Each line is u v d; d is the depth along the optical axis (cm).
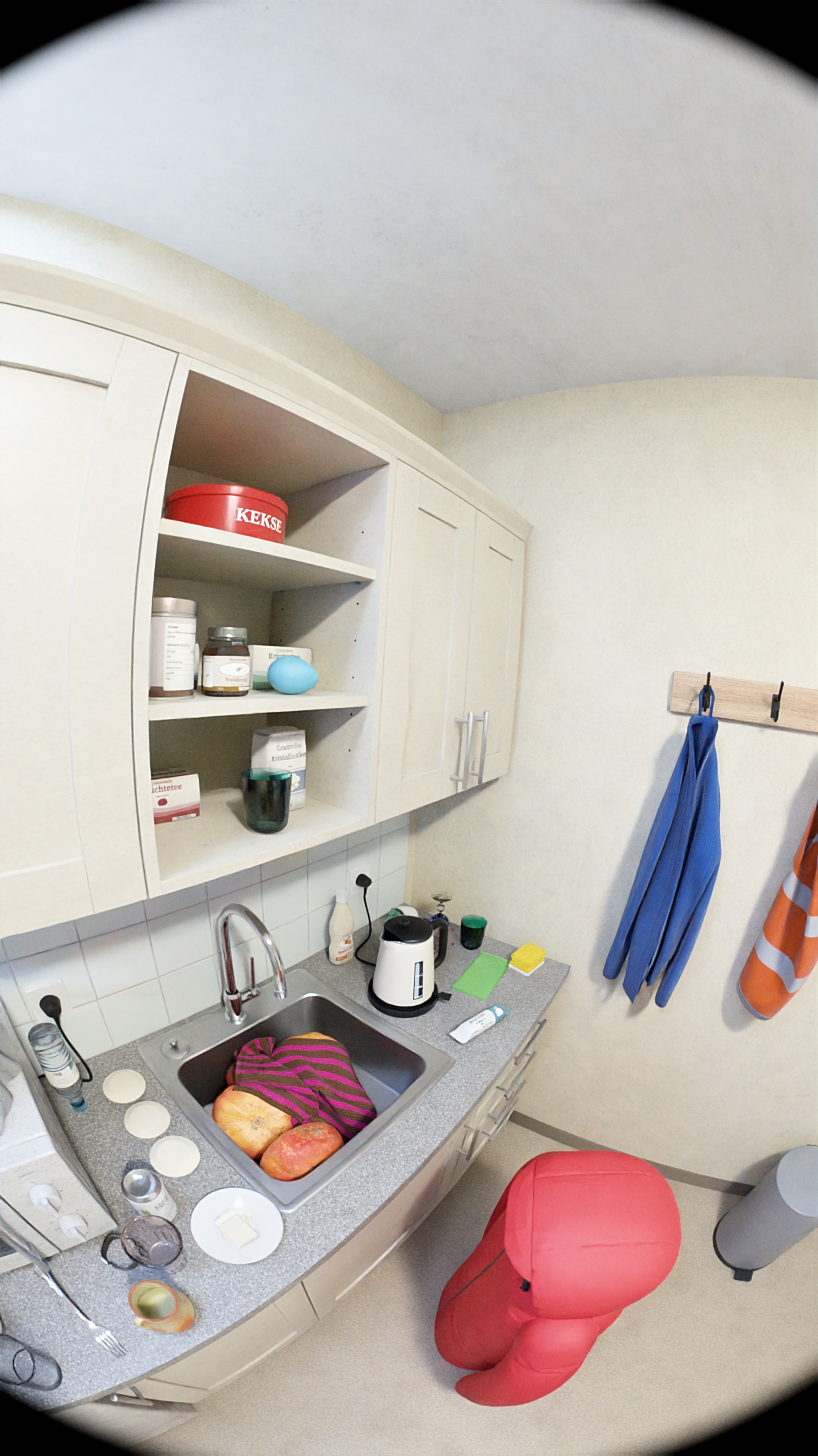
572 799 119.6
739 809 91.7
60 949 62.0
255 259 58.8
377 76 16.5
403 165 35.9
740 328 57.9
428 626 86.0
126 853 43.9
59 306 23.9
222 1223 37.2
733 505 84.9
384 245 57.2
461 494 87.4
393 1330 49.5
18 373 24.5
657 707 103.7
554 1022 124.9
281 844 63.4
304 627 84.3
